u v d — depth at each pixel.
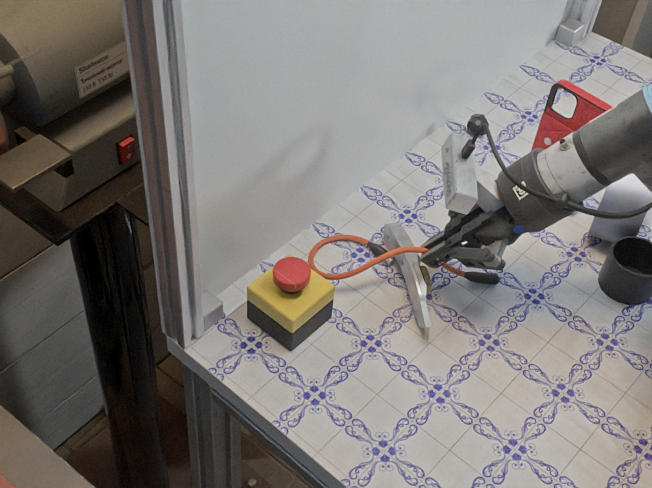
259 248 1.021
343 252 1.060
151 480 1.629
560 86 1.040
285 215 1.027
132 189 1.053
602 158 0.849
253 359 0.947
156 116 0.727
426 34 1.059
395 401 0.922
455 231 0.979
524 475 0.874
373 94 1.036
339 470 0.865
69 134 0.999
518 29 1.262
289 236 1.061
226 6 0.757
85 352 1.715
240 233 0.970
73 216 1.017
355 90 0.999
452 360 0.962
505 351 0.975
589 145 0.854
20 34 0.912
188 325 0.929
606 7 2.610
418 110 1.152
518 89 1.300
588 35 1.402
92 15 0.958
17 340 1.538
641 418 0.928
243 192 0.931
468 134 1.224
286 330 0.937
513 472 0.876
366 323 0.989
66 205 1.020
